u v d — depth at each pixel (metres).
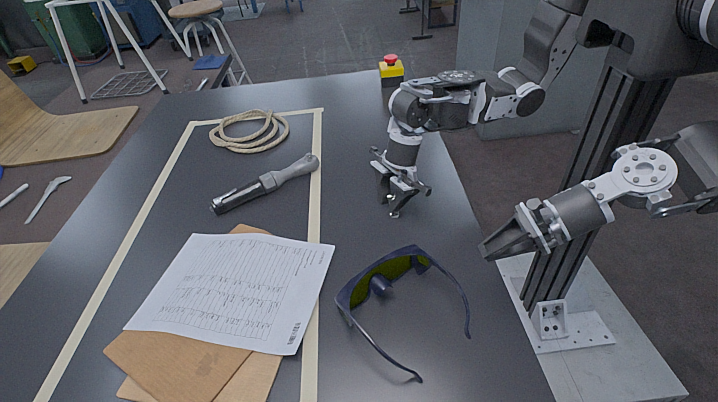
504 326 0.519
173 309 0.575
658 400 0.725
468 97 0.594
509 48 1.879
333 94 1.126
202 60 2.044
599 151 0.545
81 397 0.503
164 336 0.540
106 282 0.652
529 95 0.629
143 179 0.883
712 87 2.447
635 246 1.557
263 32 4.354
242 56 3.803
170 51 4.163
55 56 4.459
